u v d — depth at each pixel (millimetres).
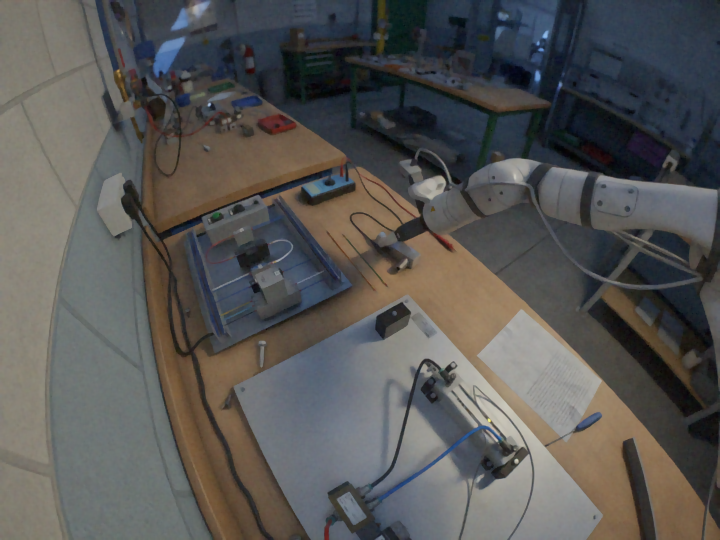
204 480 336
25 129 207
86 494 138
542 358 527
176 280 650
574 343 1477
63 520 98
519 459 364
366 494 370
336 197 881
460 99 1938
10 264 160
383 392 484
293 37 3448
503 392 486
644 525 263
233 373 510
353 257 713
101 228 418
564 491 342
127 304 428
